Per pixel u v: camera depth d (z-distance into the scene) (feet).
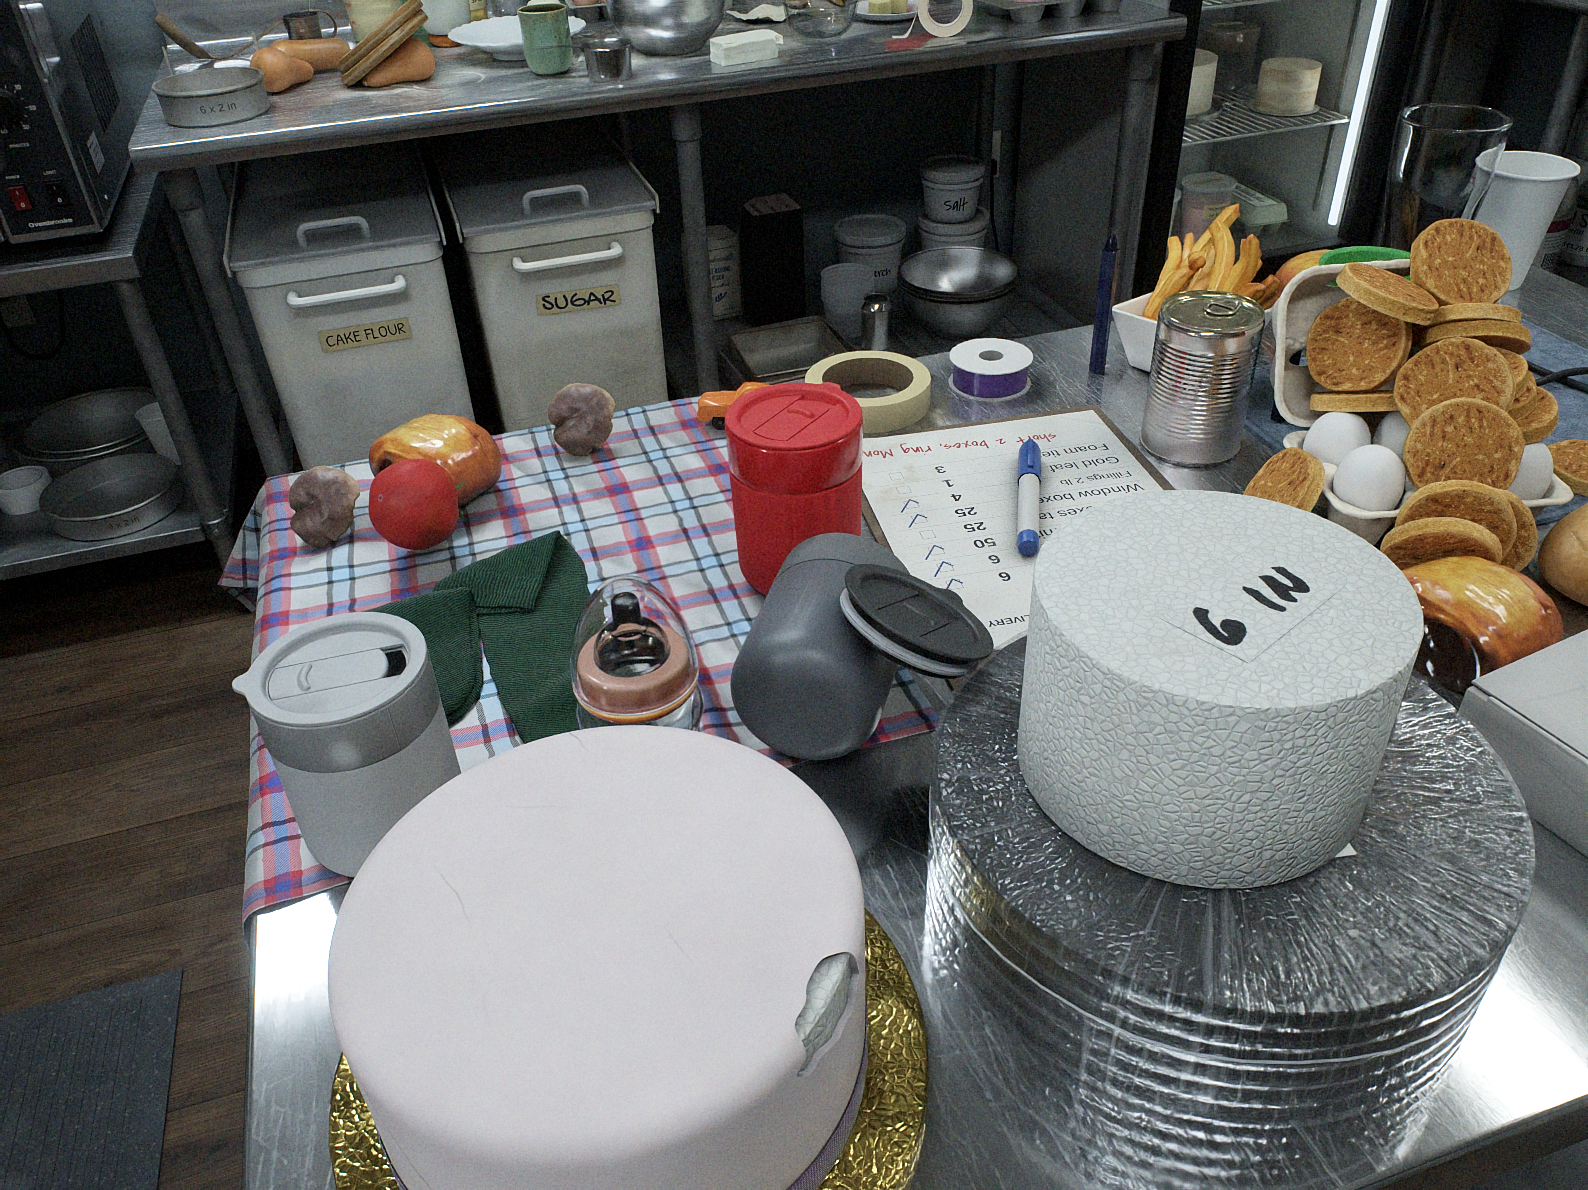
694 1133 1.280
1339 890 1.618
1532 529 2.447
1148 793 1.566
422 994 1.406
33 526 7.385
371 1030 1.370
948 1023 1.767
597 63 6.362
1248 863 1.593
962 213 9.247
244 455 9.083
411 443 2.887
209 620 7.696
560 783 1.676
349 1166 1.586
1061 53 7.027
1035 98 9.499
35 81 5.847
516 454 3.192
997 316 8.446
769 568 2.523
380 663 1.915
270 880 2.031
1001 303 8.353
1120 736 1.545
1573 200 8.121
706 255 7.197
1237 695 1.453
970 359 3.354
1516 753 2.024
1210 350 2.817
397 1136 1.352
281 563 2.799
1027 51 6.942
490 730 2.320
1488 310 2.613
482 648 2.527
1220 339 2.797
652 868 1.546
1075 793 1.660
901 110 9.554
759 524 2.467
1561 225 8.298
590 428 3.130
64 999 5.397
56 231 6.229
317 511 2.831
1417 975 1.507
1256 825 1.551
